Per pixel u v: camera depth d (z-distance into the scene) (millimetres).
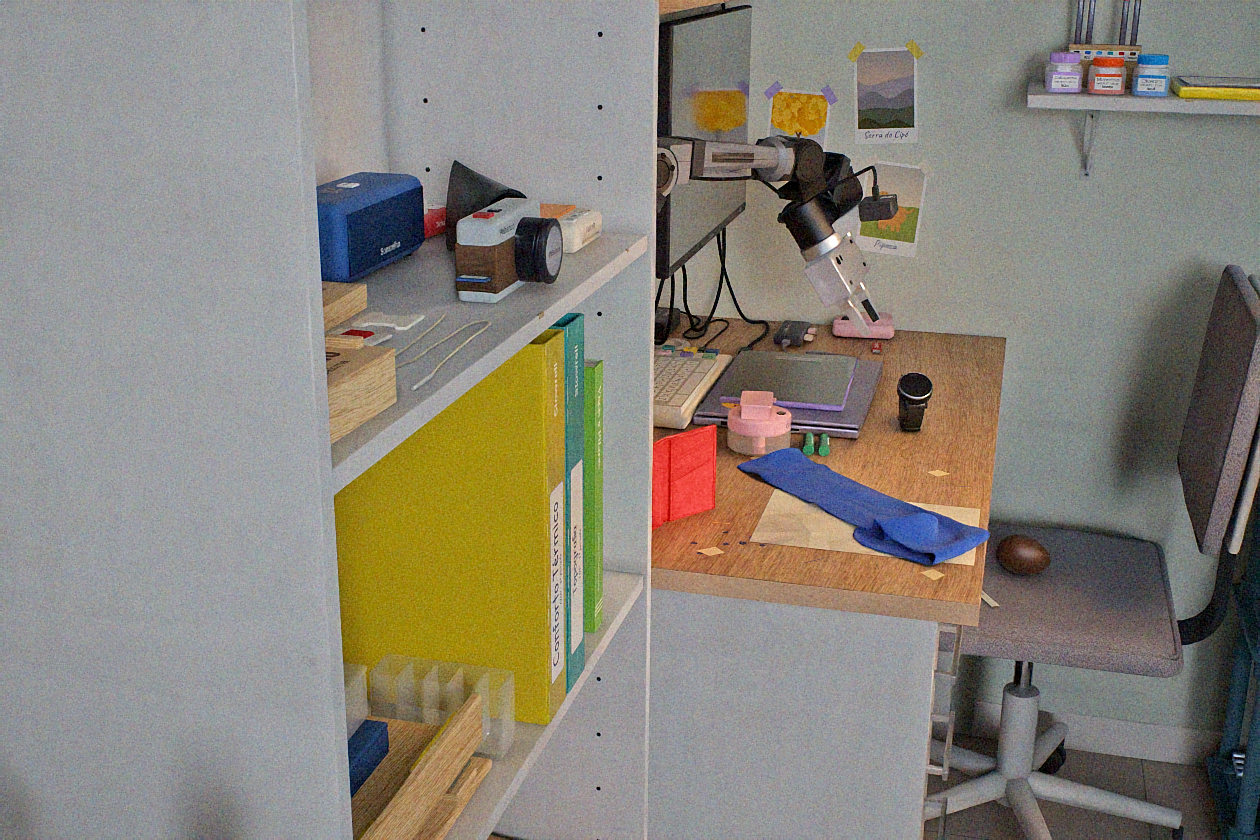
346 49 1316
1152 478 2472
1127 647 2018
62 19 709
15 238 752
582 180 1380
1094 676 2601
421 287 1167
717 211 2198
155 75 705
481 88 1379
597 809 1581
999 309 2455
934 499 1745
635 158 1361
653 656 1617
